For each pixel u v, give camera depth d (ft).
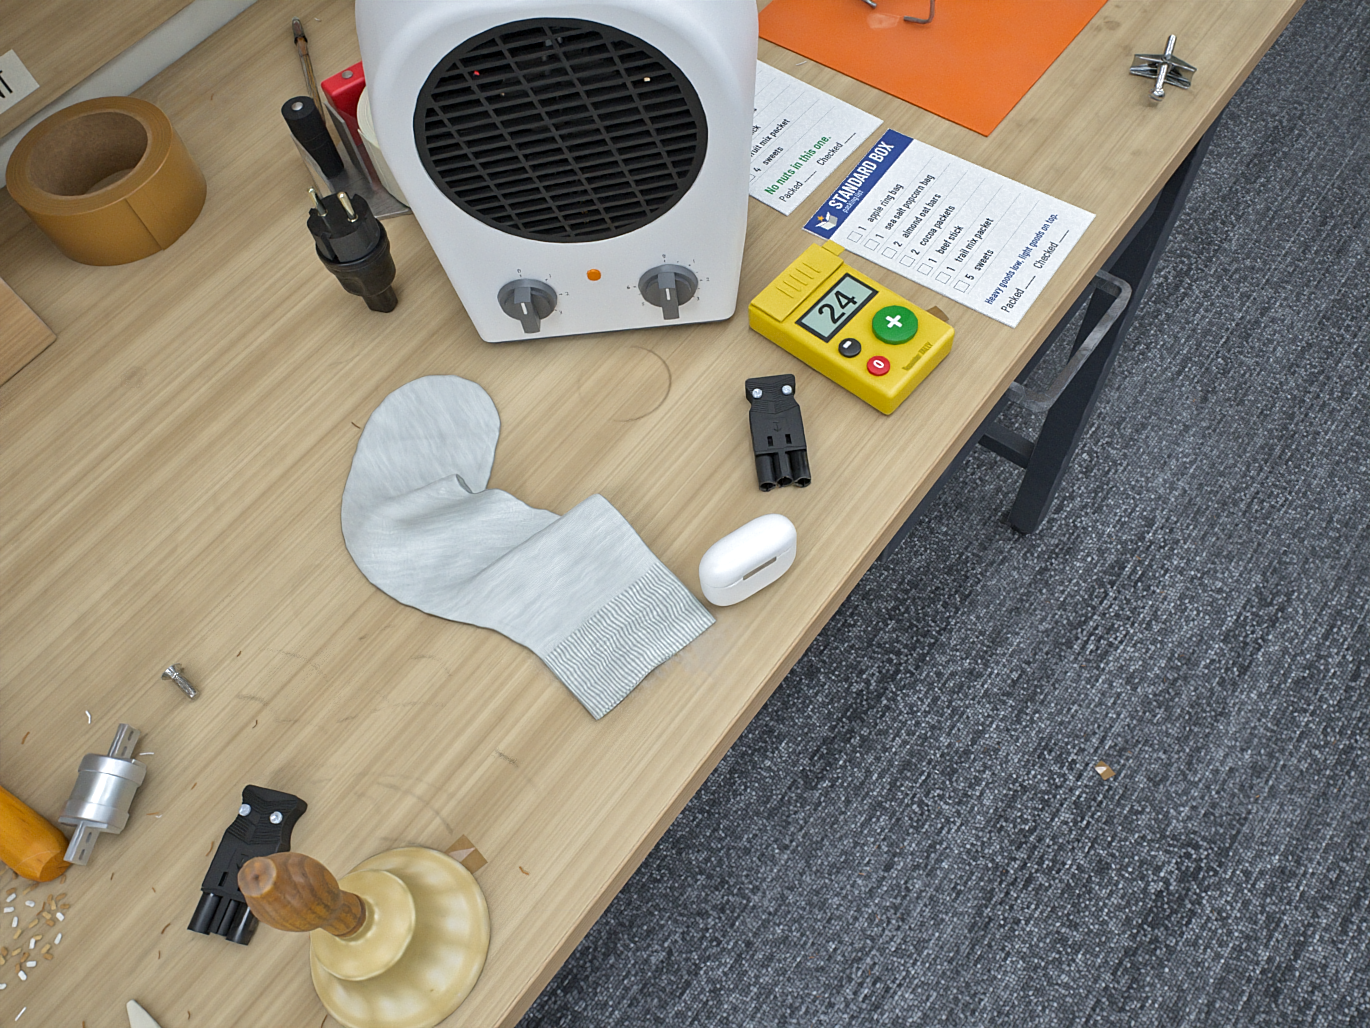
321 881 1.253
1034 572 4.887
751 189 2.312
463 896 1.624
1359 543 4.833
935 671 4.701
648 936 4.273
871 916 4.244
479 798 1.731
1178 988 4.040
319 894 1.245
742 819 4.462
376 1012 1.542
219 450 2.098
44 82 2.416
